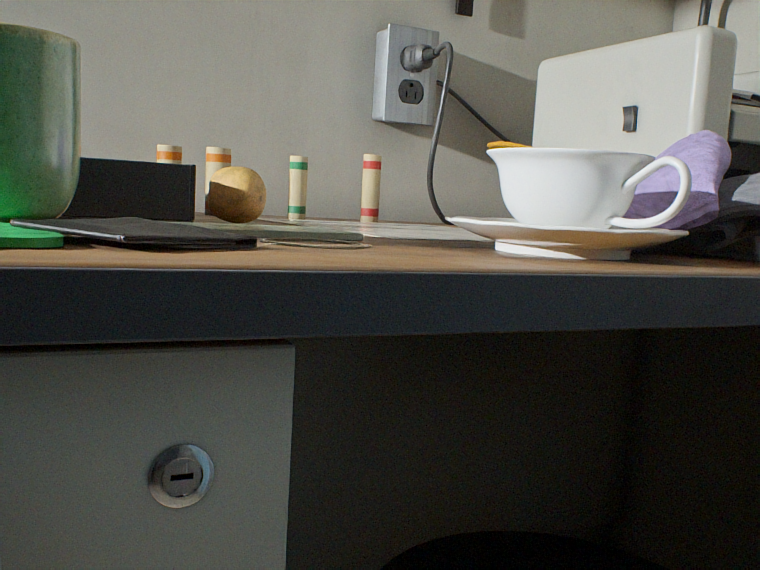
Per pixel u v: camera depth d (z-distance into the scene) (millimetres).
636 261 464
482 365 1070
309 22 943
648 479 1169
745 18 1070
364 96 986
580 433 1162
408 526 1053
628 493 1207
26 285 269
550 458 1143
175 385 318
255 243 391
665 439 1139
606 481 1197
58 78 403
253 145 933
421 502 1057
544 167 454
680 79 716
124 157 872
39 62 393
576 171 449
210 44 897
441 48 899
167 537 325
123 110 866
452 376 1052
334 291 319
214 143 913
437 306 341
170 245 349
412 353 1021
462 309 346
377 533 1033
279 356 336
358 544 1023
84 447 306
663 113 734
